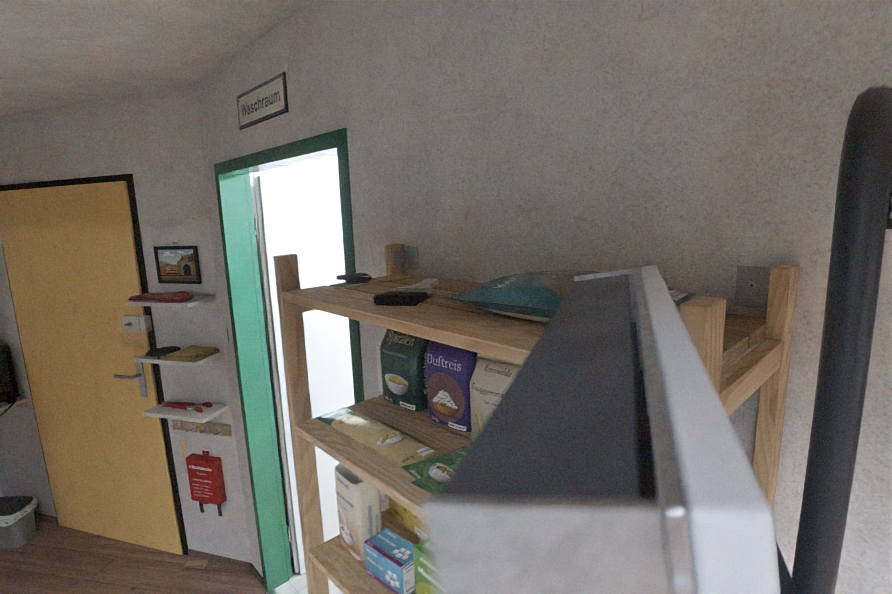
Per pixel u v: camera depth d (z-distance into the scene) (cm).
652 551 7.6
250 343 215.7
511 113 86.9
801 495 61.5
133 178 226.1
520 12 82.3
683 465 8.7
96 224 234.6
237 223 206.2
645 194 71.3
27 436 283.9
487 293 63.3
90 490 272.2
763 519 7.0
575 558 8.1
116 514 269.4
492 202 93.3
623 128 72.2
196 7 129.7
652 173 70.0
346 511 101.9
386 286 96.7
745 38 58.9
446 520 8.9
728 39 60.3
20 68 171.2
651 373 13.4
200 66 182.2
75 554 262.2
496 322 64.0
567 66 77.4
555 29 78.0
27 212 247.0
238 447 235.2
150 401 245.4
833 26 52.5
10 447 290.9
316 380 238.2
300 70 139.5
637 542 7.7
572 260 82.1
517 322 63.6
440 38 97.0
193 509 254.2
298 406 100.2
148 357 223.9
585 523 8.0
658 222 70.4
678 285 69.6
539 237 86.4
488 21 87.6
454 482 10.3
